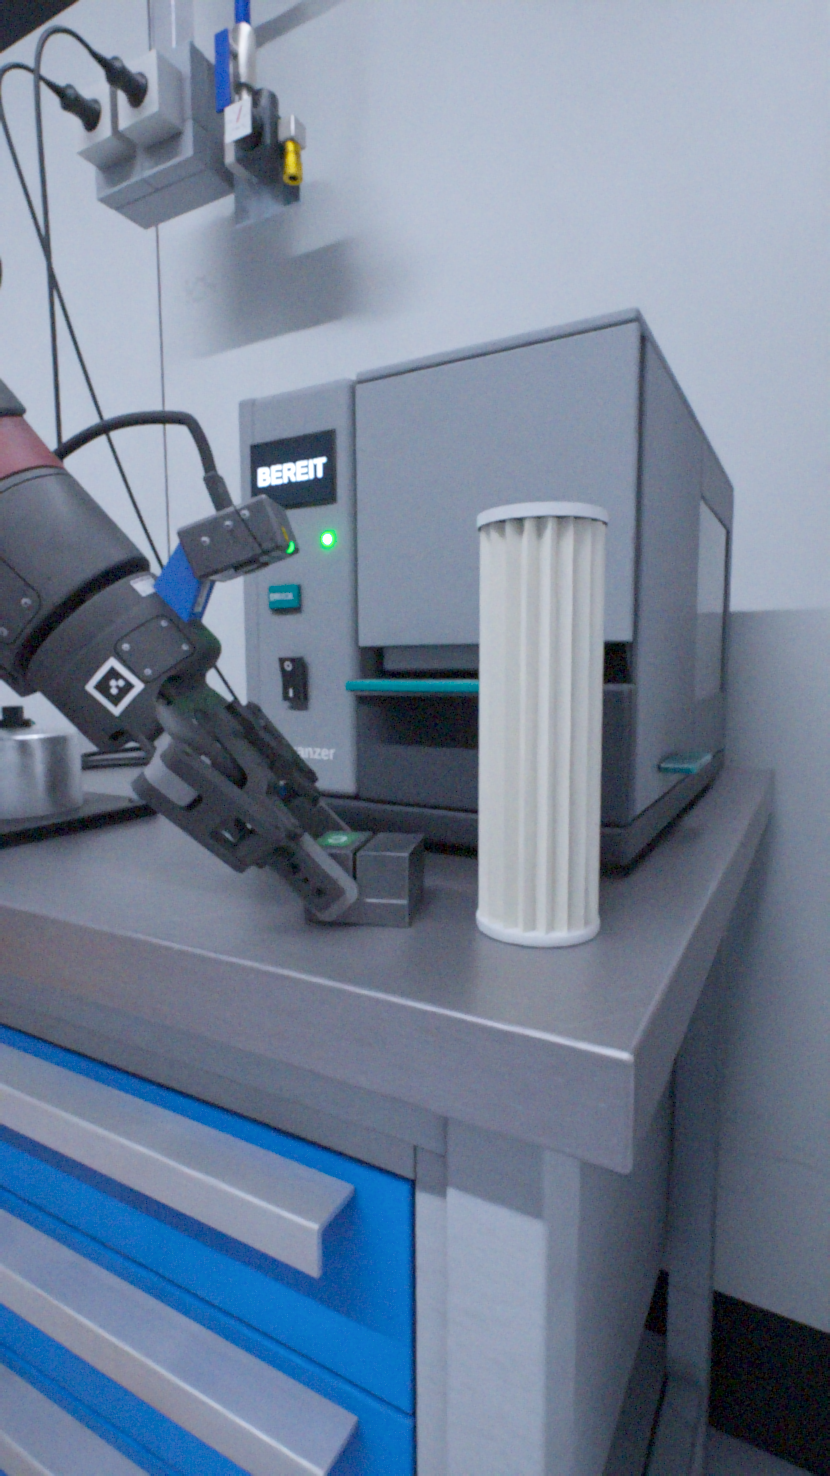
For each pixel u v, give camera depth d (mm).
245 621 516
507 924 317
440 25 996
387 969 289
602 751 401
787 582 854
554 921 315
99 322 1360
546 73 934
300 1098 350
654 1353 890
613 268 916
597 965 292
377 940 319
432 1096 260
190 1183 356
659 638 453
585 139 919
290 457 483
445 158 1009
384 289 1072
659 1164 783
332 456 467
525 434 406
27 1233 474
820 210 807
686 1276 848
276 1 1117
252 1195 340
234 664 1275
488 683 321
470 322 1013
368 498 459
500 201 978
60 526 306
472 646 460
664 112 873
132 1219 428
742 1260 948
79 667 307
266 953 306
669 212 880
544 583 299
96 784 747
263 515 310
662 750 477
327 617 481
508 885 316
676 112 867
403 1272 336
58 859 457
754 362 851
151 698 309
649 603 424
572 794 312
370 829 480
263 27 1132
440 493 434
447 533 435
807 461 834
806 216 814
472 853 466
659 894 381
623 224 906
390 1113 325
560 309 952
